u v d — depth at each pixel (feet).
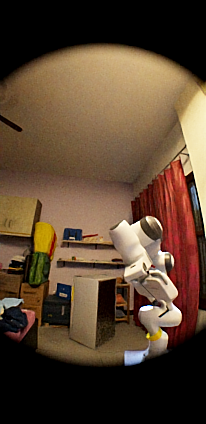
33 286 6.863
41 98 5.342
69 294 7.374
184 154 5.234
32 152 8.655
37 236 7.661
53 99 5.408
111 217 10.592
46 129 6.936
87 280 5.938
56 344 4.908
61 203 10.381
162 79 4.428
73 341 5.311
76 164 9.752
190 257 4.181
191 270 4.054
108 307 5.901
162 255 2.613
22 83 4.649
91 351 4.656
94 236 9.946
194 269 4.001
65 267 9.014
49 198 10.371
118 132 7.007
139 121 6.304
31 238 9.277
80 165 9.844
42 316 6.745
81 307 5.690
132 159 8.975
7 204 8.533
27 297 6.635
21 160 9.451
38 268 7.071
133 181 11.612
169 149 6.719
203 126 3.790
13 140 7.626
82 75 4.512
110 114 6.055
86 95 5.253
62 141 7.741
